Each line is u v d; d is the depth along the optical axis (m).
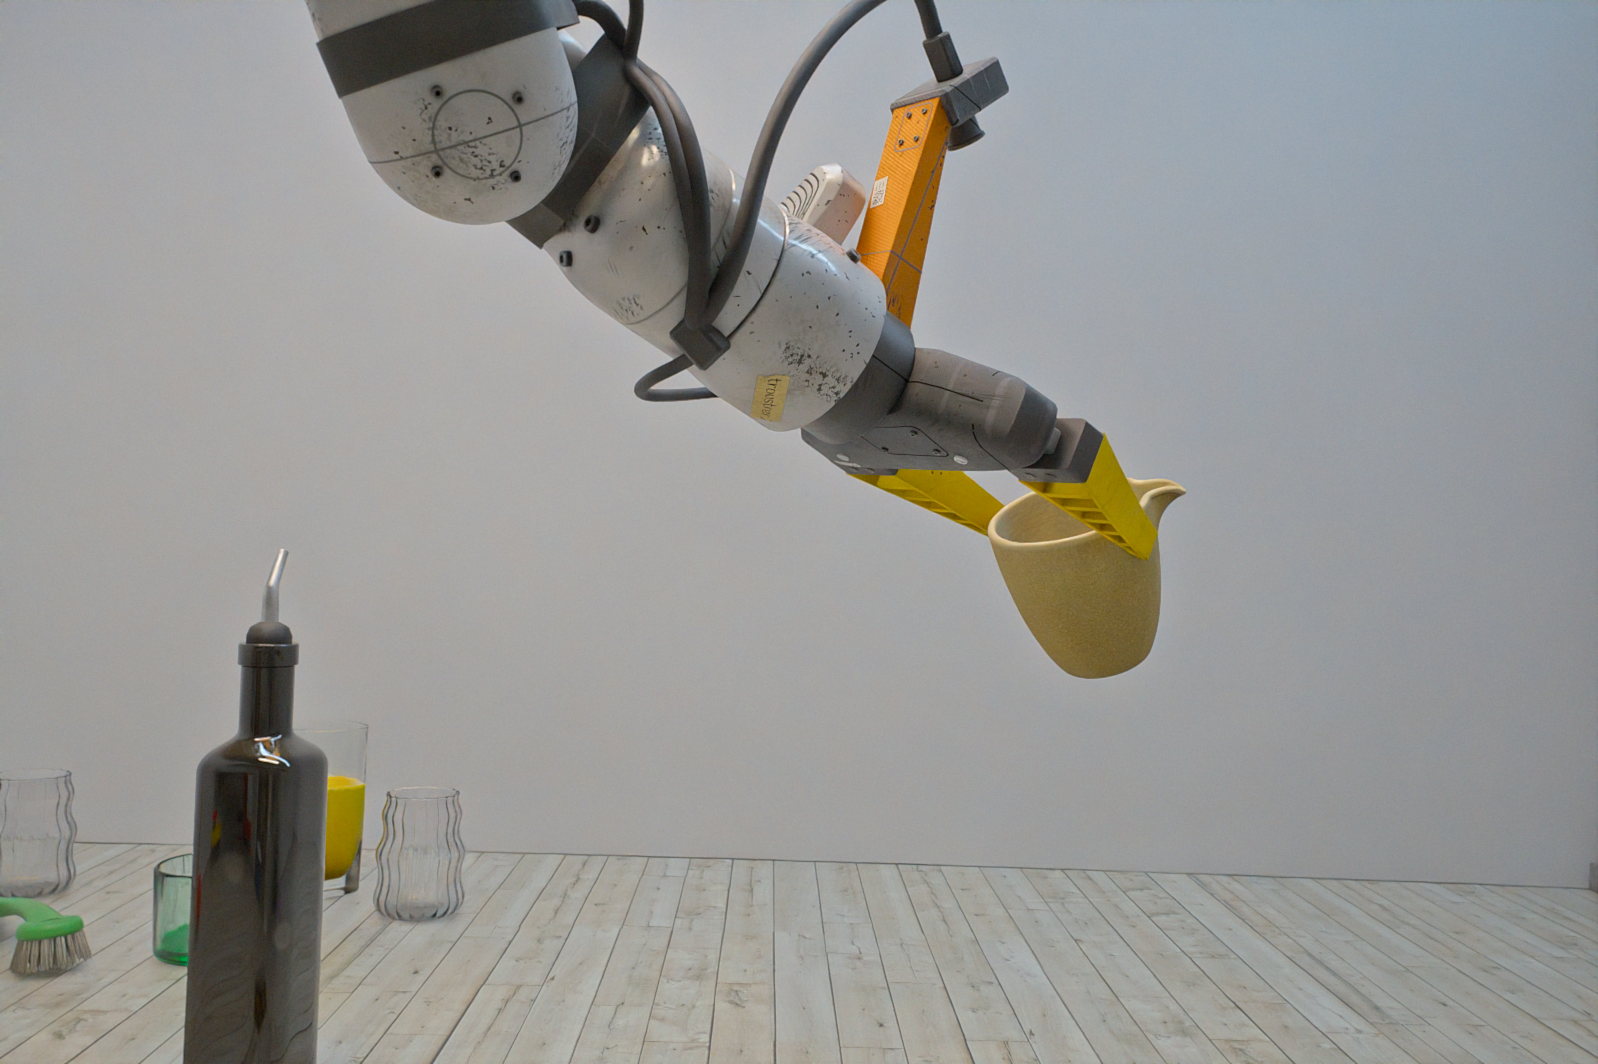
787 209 0.594
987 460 0.560
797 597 1.429
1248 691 1.436
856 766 1.429
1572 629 1.441
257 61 1.422
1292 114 1.439
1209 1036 0.956
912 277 0.581
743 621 1.428
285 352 1.421
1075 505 0.594
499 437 1.424
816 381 0.532
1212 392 1.436
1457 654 1.439
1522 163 1.443
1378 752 1.438
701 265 0.487
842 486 1.430
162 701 1.418
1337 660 1.437
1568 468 1.442
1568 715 1.441
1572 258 1.443
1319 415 1.438
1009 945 1.153
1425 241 1.441
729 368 0.527
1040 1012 0.991
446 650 1.423
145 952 1.066
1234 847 1.435
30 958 1.000
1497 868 1.439
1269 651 1.436
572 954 1.089
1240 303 1.437
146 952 1.066
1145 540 0.626
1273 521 1.437
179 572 1.419
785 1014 0.968
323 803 0.823
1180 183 1.437
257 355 1.421
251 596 1.420
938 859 1.430
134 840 1.417
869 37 1.432
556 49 0.437
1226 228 1.437
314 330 1.422
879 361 0.551
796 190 0.593
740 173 1.429
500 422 1.424
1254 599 1.436
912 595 1.431
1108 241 1.435
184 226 1.420
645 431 1.427
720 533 1.428
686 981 1.032
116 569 1.418
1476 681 1.440
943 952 1.127
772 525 1.429
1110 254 1.435
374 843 1.421
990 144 1.434
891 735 1.430
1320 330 1.439
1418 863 1.438
